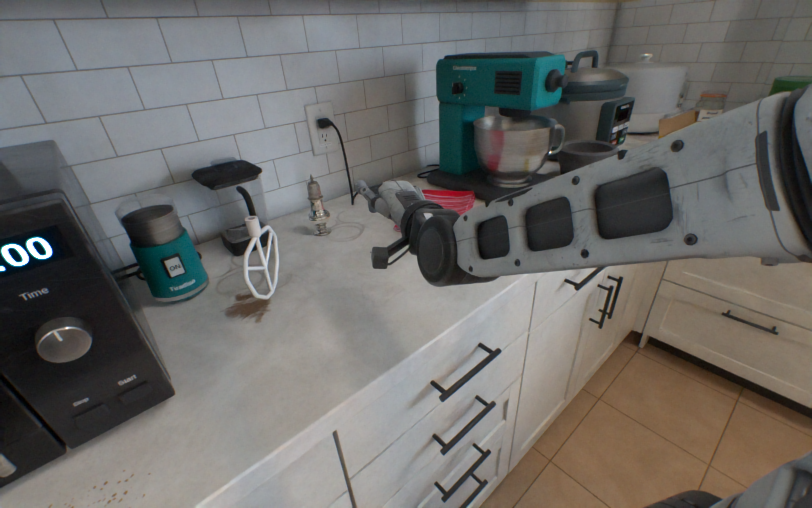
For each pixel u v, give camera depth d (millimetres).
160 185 788
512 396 929
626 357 1681
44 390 380
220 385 506
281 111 900
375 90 1052
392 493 683
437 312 613
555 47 1549
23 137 631
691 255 189
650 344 1740
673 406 1454
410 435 649
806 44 1380
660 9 1656
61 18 612
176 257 637
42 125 641
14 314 343
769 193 155
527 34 1402
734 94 1580
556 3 1450
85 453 430
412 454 680
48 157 476
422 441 688
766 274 1247
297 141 954
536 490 1218
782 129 153
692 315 1473
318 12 875
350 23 936
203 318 636
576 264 247
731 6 1489
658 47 1712
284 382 504
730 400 1462
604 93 1123
